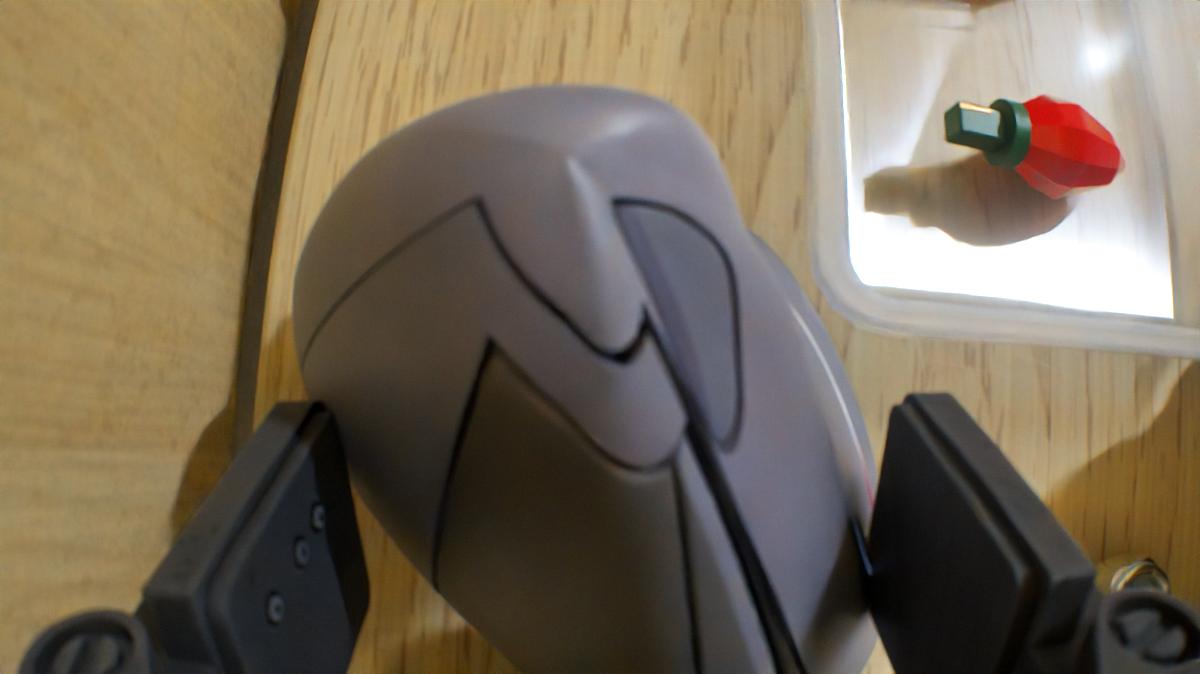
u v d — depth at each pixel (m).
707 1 0.142
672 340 0.062
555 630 0.079
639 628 0.071
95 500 0.103
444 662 0.128
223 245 0.143
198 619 0.058
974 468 0.075
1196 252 0.137
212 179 0.135
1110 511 0.131
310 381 0.097
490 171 0.061
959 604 0.073
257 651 0.065
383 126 0.139
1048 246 0.137
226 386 0.148
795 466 0.076
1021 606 0.061
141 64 0.105
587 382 0.061
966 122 0.120
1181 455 0.132
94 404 0.102
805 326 0.123
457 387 0.068
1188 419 0.133
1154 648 0.052
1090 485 0.131
